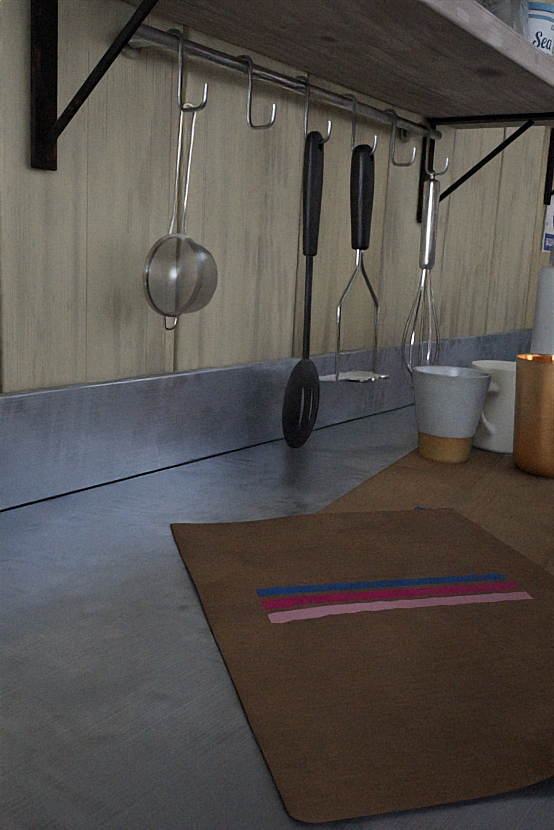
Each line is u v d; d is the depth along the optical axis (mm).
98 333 695
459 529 610
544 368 746
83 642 417
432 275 1207
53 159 615
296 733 344
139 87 687
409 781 315
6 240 606
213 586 484
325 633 436
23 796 297
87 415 667
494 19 713
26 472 625
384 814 298
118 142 678
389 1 611
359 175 868
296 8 642
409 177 1100
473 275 1333
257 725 348
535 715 368
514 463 831
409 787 311
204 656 410
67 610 453
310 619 450
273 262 879
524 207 1471
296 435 849
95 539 565
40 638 418
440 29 678
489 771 324
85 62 637
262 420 870
